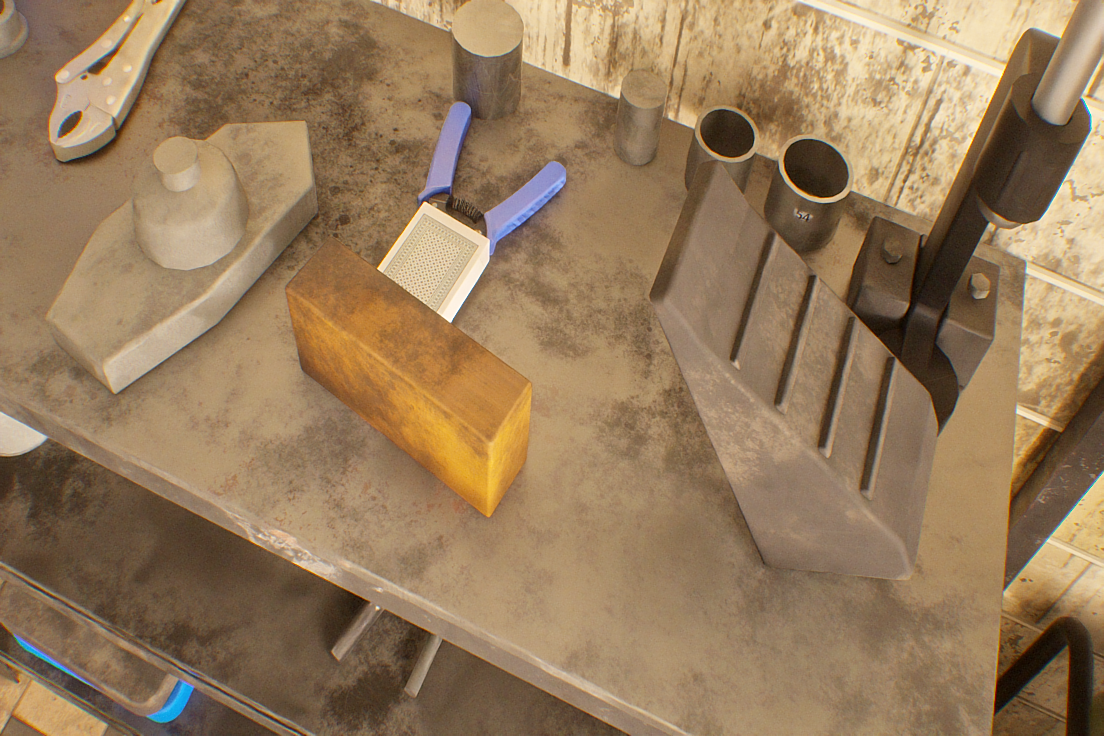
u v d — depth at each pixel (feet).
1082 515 3.181
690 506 2.098
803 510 1.852
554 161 2.528
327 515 2.024
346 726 3.058
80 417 2.096
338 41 2.757
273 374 2.187
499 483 1.999
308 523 2.012
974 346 2.215
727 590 2.007
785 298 1.831
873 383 1.885
